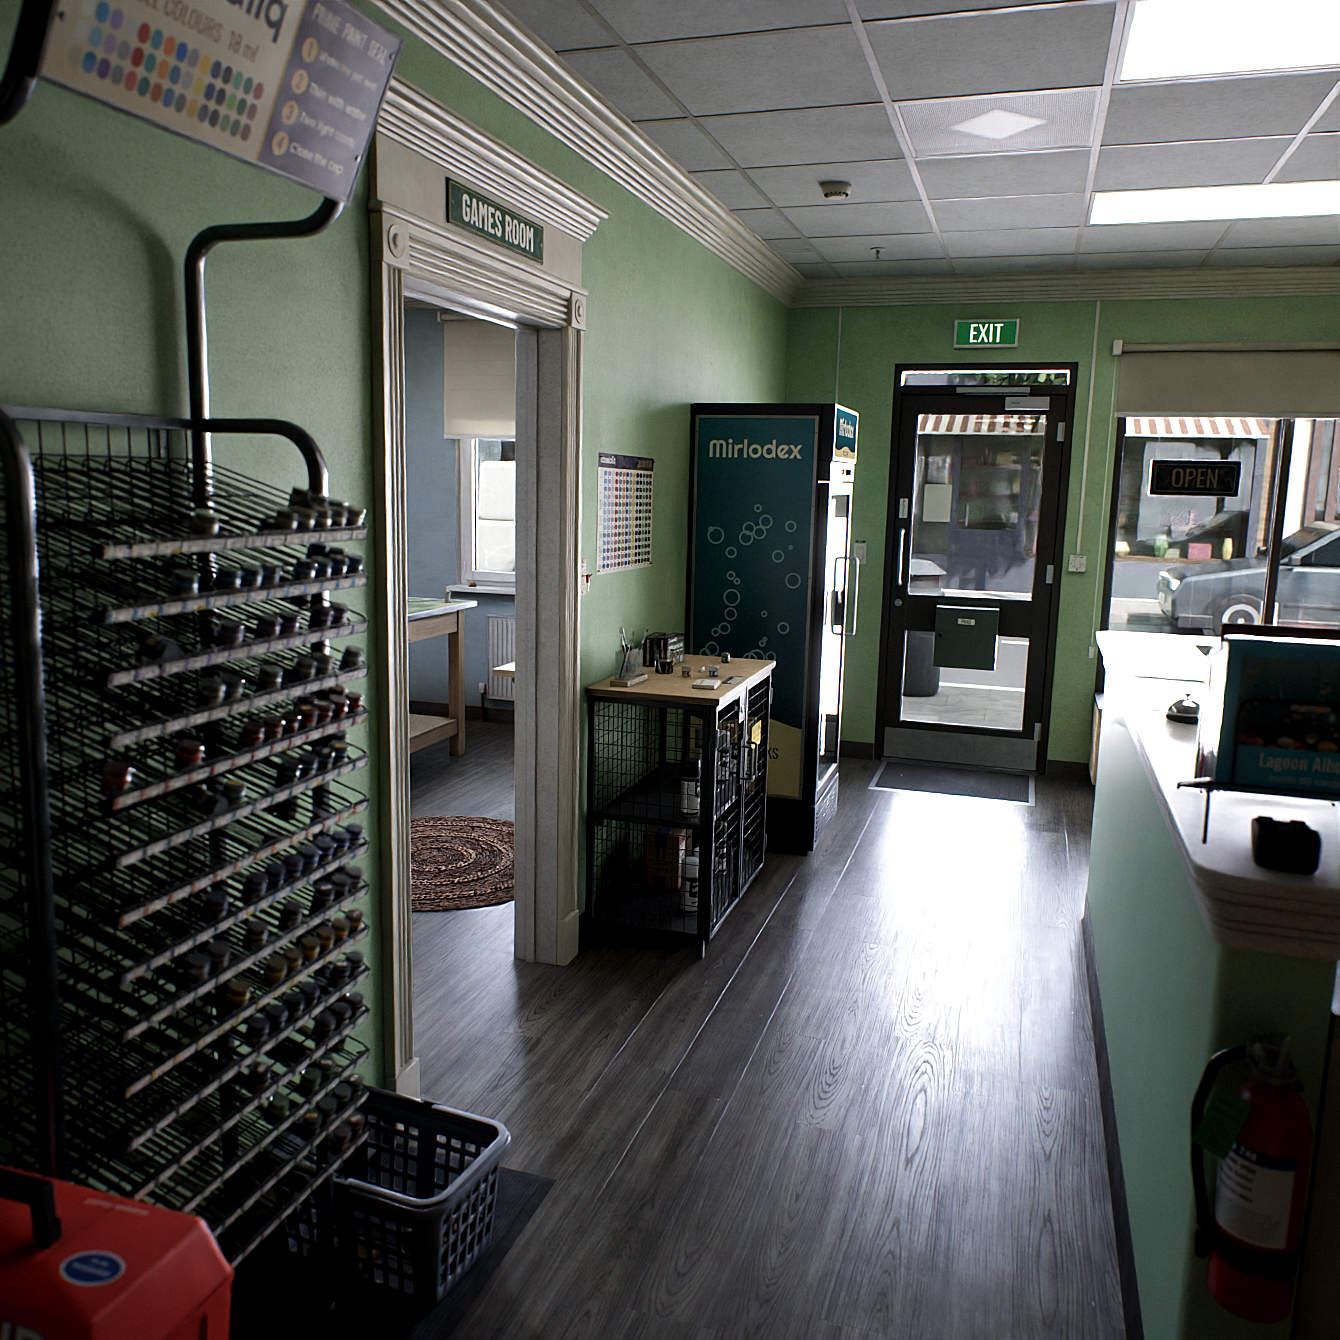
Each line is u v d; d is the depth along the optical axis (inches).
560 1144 109.63
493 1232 96.39
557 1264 92.97
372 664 102.04
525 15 109.03
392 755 104.35
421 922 162.77
